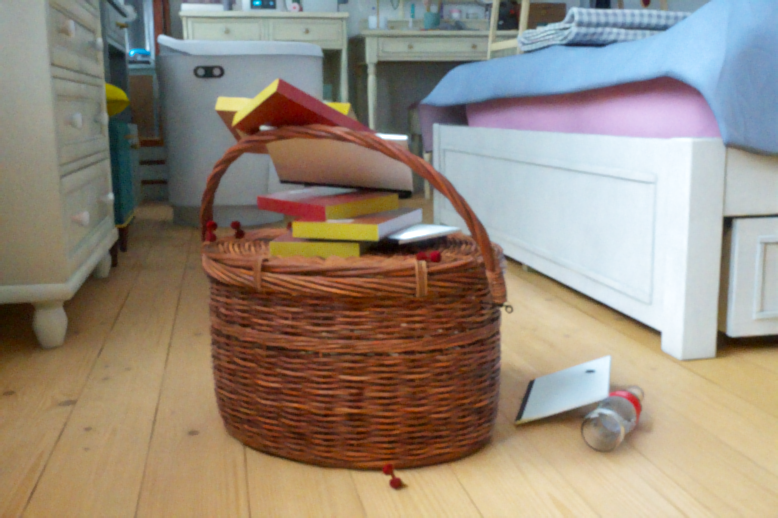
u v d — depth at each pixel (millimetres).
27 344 1580
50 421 1184
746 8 1367
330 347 974
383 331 967
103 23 2573
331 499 935
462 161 2662
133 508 921
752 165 1390
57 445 1098
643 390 1280
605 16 2048
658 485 960
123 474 1008
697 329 1417
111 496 950
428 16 4075
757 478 975
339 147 1070
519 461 1029
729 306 1443
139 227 3161
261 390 1027
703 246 1393
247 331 1028
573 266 1842
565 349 1501
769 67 1351
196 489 965
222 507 920
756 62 1345
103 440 1113
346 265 958
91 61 1990
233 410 1088
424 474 996
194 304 1889
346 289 959
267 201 1151
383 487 963
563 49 1983
